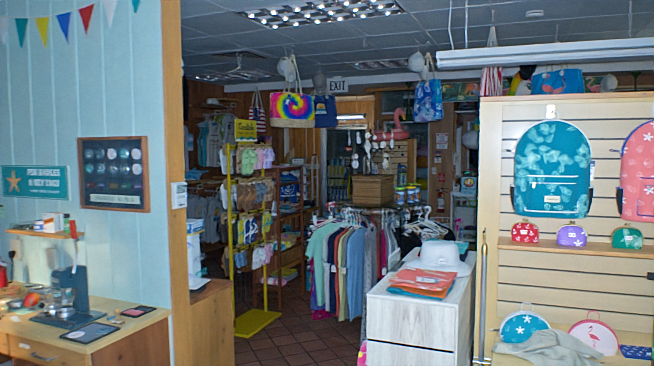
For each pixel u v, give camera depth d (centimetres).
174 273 238.3
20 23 262.9
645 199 154.7
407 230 402.9
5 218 287.3
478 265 200.6
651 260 173.2
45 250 269.0
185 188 240.6
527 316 182.3
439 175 763.1
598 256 180.4
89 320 219.4
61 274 218.0
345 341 402.6
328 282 394.5
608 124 175.2
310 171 1003.6
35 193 272.2
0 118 281.2
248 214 433.4
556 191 165.0
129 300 250.7
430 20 377.0
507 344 175.7
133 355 216.5
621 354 172.2
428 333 167.9
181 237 242.8
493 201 196.0
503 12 352.1
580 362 161.2
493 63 263.6
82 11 242.7
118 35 238.1
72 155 258.5
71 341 197.9
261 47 476.0
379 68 612.5
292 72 481.1
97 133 249.5
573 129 166.9
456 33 420.8
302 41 452.3
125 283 250.8
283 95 458.9
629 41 236.9
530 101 187.1
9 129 278.6
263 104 761.5
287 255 599.1
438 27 399.6
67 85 255.6
